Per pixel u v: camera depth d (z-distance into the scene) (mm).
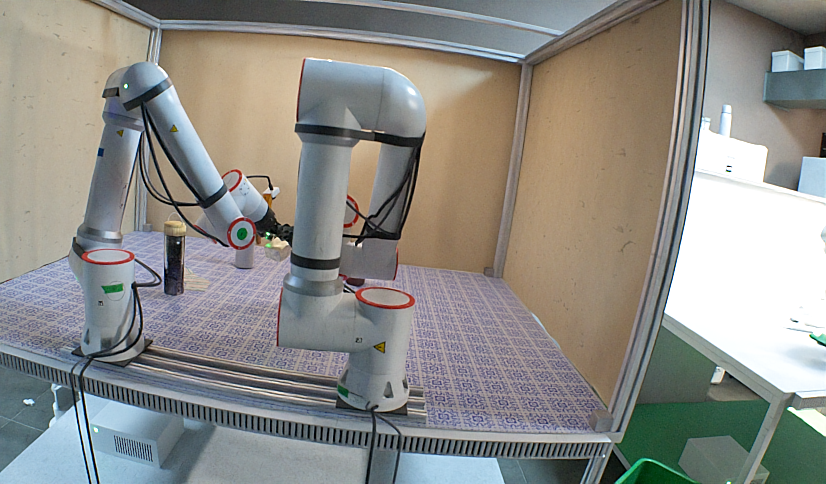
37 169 1287
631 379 855
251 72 1962
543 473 1923
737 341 1350
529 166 1889
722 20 2647
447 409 943
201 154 966
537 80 1860
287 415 851
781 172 2854
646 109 979
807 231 2061
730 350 1262
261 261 1862
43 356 853
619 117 1116
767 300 1998
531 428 889
